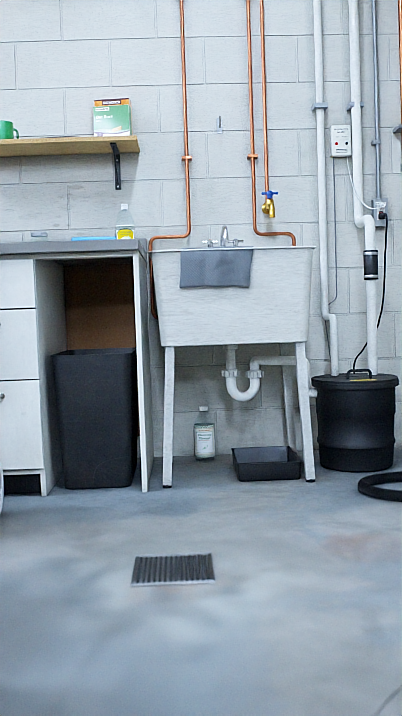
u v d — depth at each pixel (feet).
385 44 9.661
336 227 9.813
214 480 8.458
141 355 7.883
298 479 8.364
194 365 9.897
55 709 3.587
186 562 5.676
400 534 6.201
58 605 4.911
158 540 6.274
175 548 6.045
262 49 9.475
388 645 4.159
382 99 9.713
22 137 9.604
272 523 6.665
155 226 9.745
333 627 4.428
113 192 9.683
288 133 9.702
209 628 4.478
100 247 7.656
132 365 8.432
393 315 9.938
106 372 8.089
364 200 9.801
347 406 8.521
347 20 9.621
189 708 3.563
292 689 3.711
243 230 9.778
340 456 8.648
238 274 7.815
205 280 7.804
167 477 8.135
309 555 5.757
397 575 5.251
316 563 5.569
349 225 9.817
